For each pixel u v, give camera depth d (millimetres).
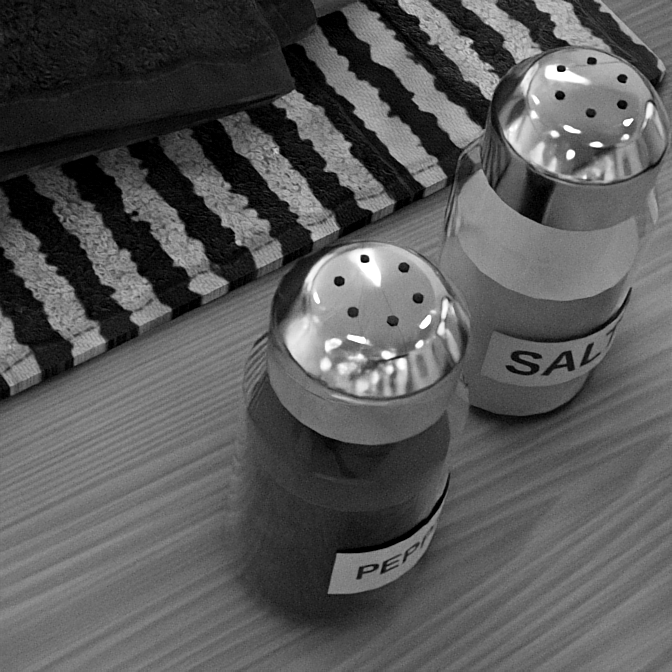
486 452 422
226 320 435
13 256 434
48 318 425
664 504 420
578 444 427
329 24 490
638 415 433
